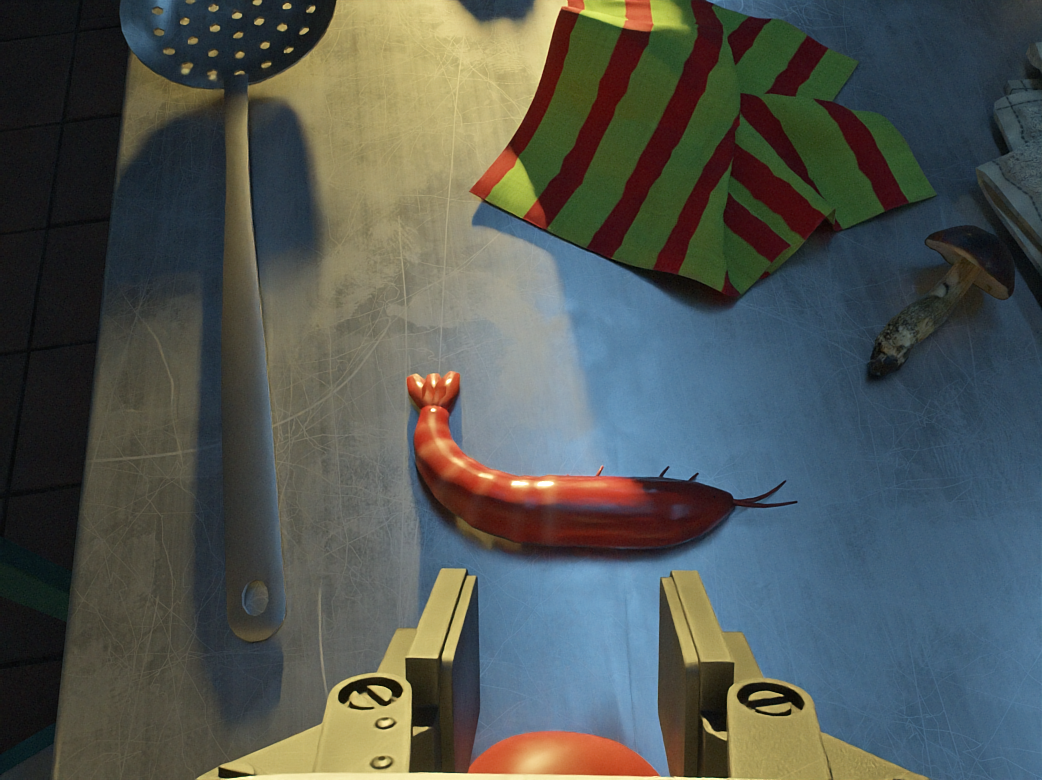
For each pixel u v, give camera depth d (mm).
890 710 256
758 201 334
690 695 129
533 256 337
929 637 265
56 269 1431
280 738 258
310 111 376
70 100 1611
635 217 339
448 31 397
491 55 389
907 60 379
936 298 305
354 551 284
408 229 345
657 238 330
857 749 118
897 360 298
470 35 395
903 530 281
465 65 386
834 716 256
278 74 374
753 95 359
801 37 381
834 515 284
